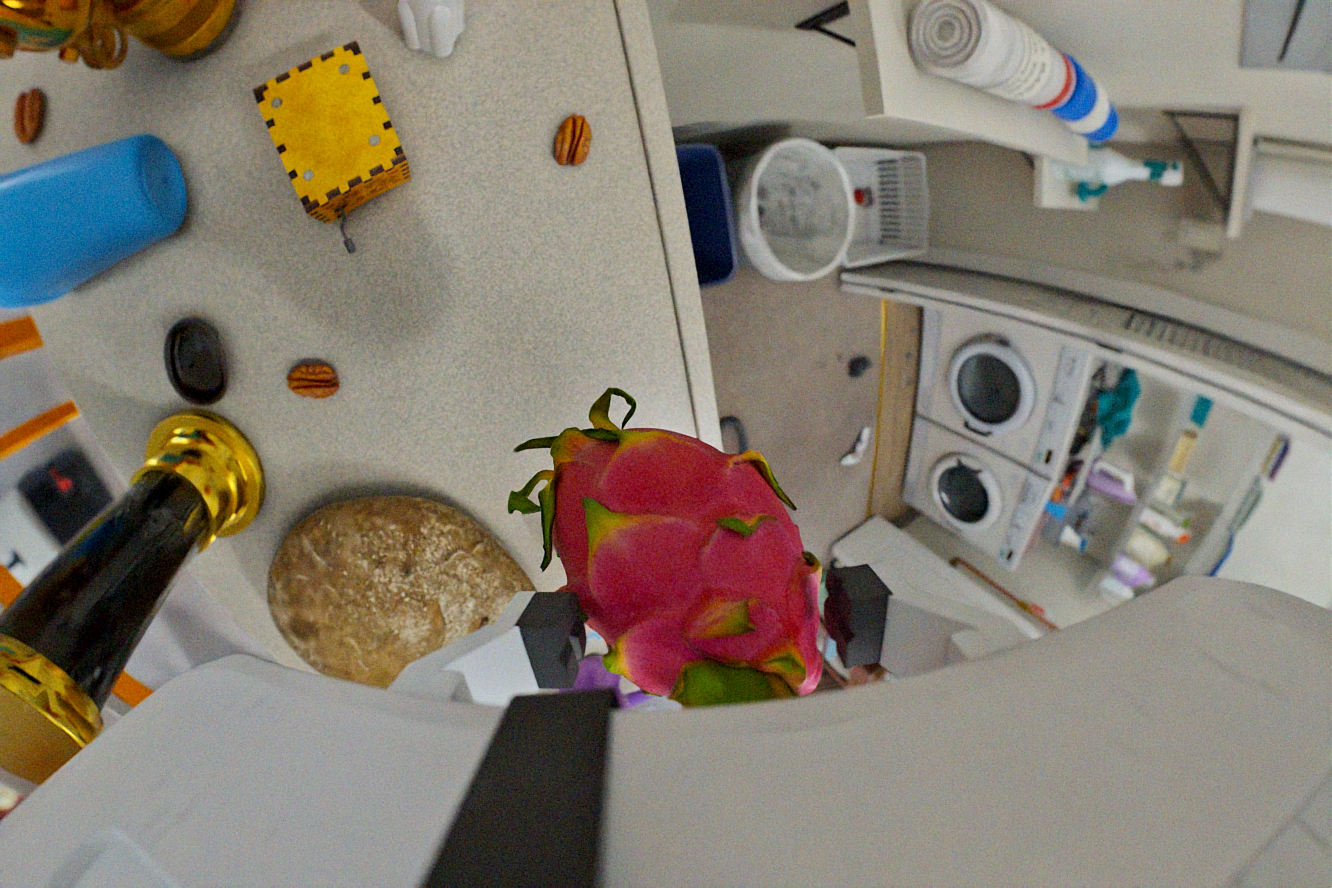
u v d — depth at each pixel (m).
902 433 2.107
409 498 0.216
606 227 0.224
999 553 1.758
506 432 0.249
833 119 0.750
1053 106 0.213
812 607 0.093
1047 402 1.320
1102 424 1.146
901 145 1.184
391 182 0.154
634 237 0.233
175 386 0.132
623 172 0.213
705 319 1.305
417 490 0.236
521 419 0.250
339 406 0.195
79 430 0.508
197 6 0.057
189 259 0.123
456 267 0.197
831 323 1.548
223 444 0.158
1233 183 0.231
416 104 0.150
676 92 0.477
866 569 0.085
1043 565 1.850
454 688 0.058
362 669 0.190
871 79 0.193
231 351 0.153
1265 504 0.760
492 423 0.243
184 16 0.055
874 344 1.712
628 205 0.223
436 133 0.162
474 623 0.216
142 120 0.078
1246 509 0.737
